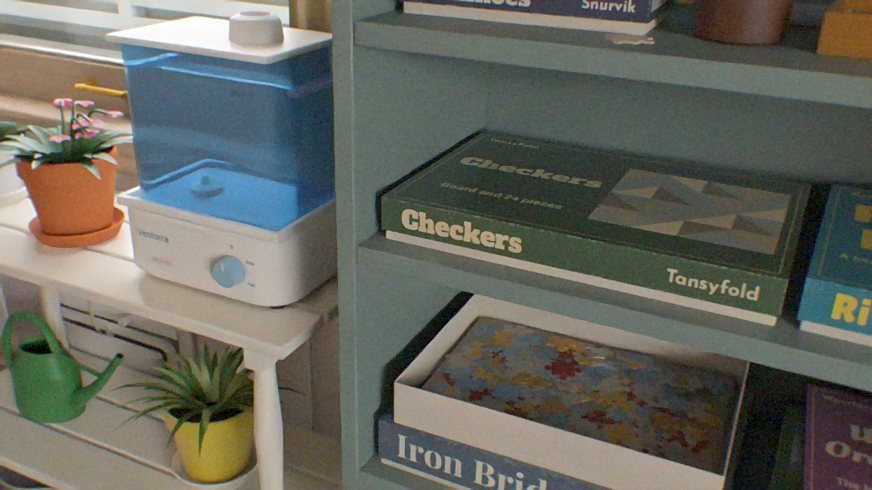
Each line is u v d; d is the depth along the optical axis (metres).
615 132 0.928
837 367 0.606
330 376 1.289
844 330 0.625
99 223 1.112
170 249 0.973
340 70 0.700
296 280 0.942
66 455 1.226
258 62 0.836
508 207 0.744
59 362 1.272
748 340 0.628
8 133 1.231
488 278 0.711
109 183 1.104
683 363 0.944
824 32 0.586
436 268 0.731
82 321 1.484
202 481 1.165
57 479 1.179
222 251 0.937
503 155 0.879
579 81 0.925
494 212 0.732
